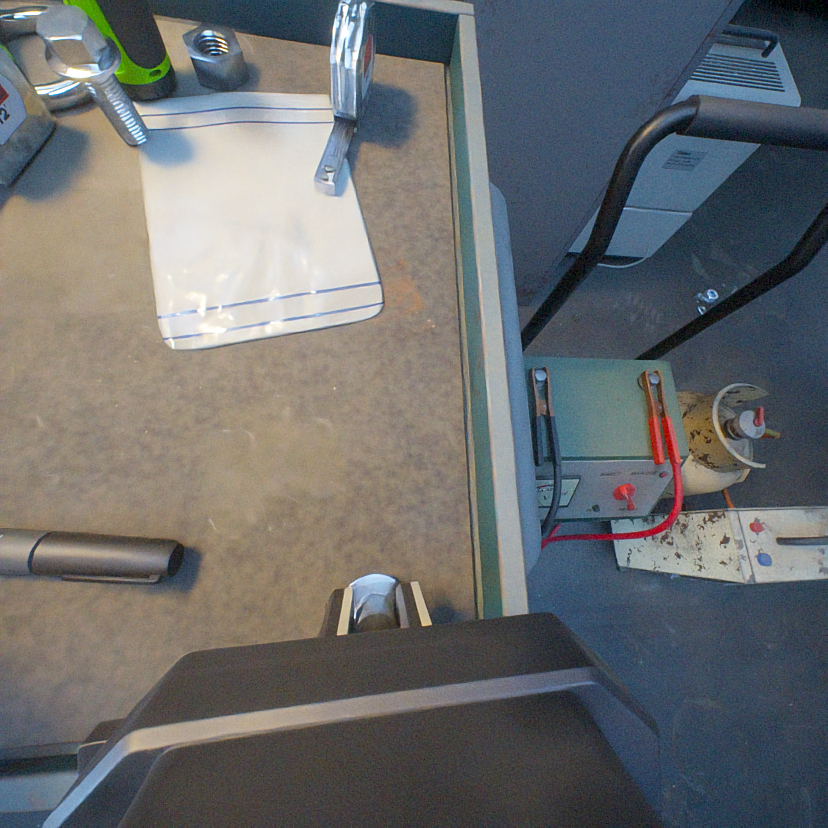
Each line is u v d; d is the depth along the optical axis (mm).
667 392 663
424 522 201
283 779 65
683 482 949
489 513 187
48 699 160
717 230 1572
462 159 252
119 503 183
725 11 584
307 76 275
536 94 680
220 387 205
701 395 992
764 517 756
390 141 269
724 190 1643
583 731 73
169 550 168
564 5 568
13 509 177
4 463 181
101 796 71
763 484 1276
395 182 260
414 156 268
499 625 102
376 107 276
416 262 244
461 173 255
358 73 229
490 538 185
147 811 61
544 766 67
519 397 289
